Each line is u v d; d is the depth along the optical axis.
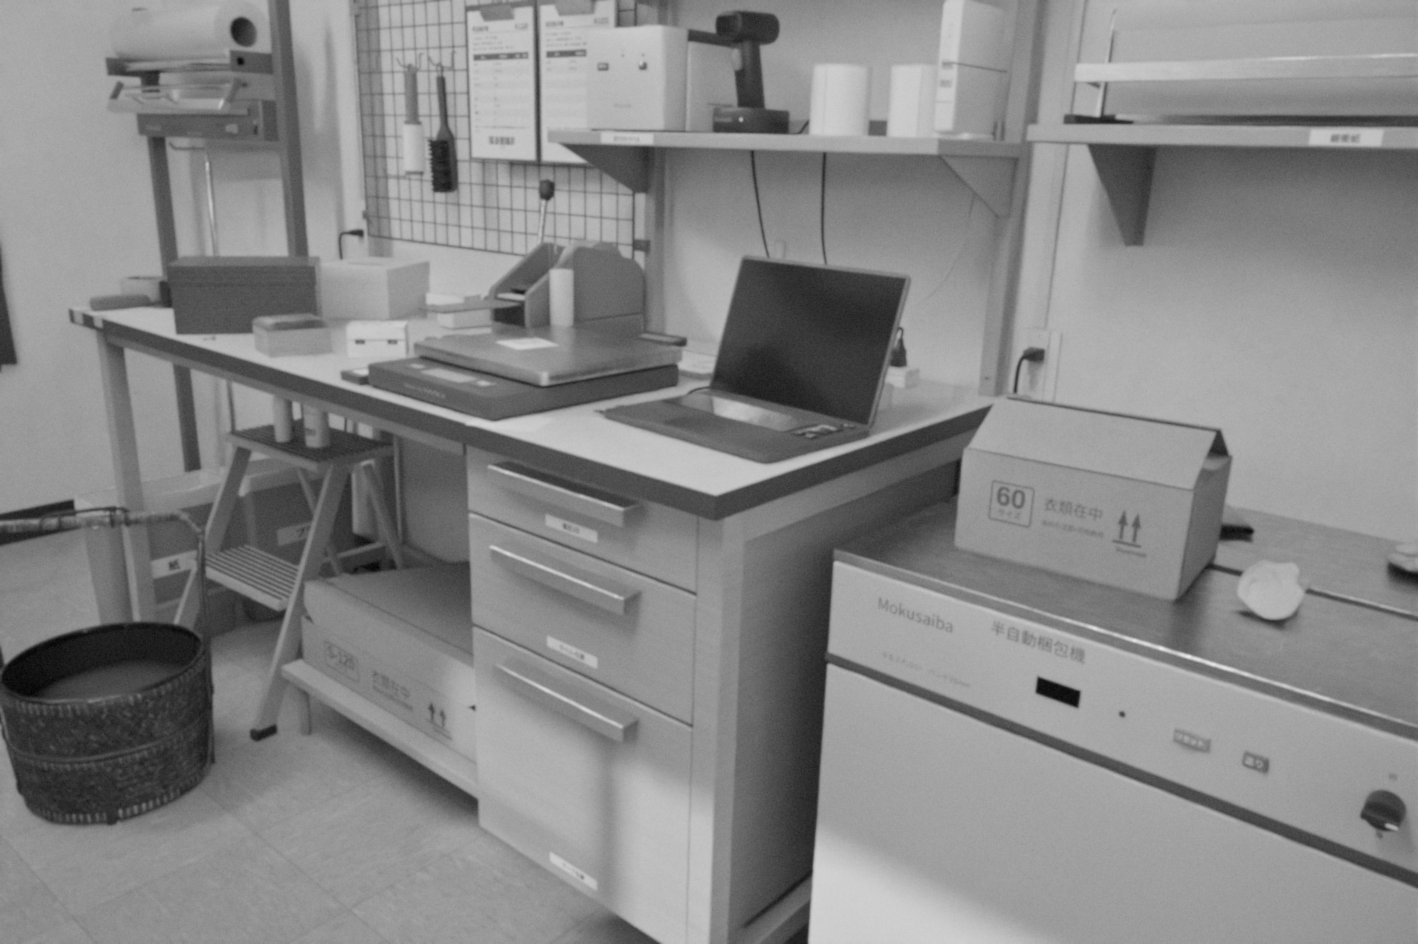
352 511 3.060
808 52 1.948
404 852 1.994
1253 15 1.319
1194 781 1.131
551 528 1.515
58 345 3.401
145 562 2.557
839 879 1.482
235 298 2.112
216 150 3.393
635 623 1.440
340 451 2.448
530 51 2.295
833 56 1.916
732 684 1.378
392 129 2.787
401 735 2.070
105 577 2.587
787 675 1.557
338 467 2.395
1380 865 1.028
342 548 3.055
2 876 1.898
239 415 3.646
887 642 1.351
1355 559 1.401
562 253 2.142
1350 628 1.190
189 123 3.057
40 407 3.398
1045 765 1.241
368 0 2.702
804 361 1.595
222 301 2.106
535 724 1.632
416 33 2.649
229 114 2.891
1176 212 1.598
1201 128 1.317
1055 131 1.432
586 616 1.503
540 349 1.738
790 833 1.659
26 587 3.089
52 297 3.360
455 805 2.140
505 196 2.556
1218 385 1.608
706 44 1.854
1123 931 1.219
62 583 3.124
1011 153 1.658
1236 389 1.593
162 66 2.985
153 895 1.862
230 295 2.108
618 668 1.481
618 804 1.540
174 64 2.937
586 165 2.363
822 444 1.432
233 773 2.223
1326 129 1.233
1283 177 1.500
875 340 1.518
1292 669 1.087
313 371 1.819
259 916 1.820
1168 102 1.402
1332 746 1.036
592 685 1.525
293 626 2.369
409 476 3.054
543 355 1.689
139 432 3.643
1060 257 1.724
